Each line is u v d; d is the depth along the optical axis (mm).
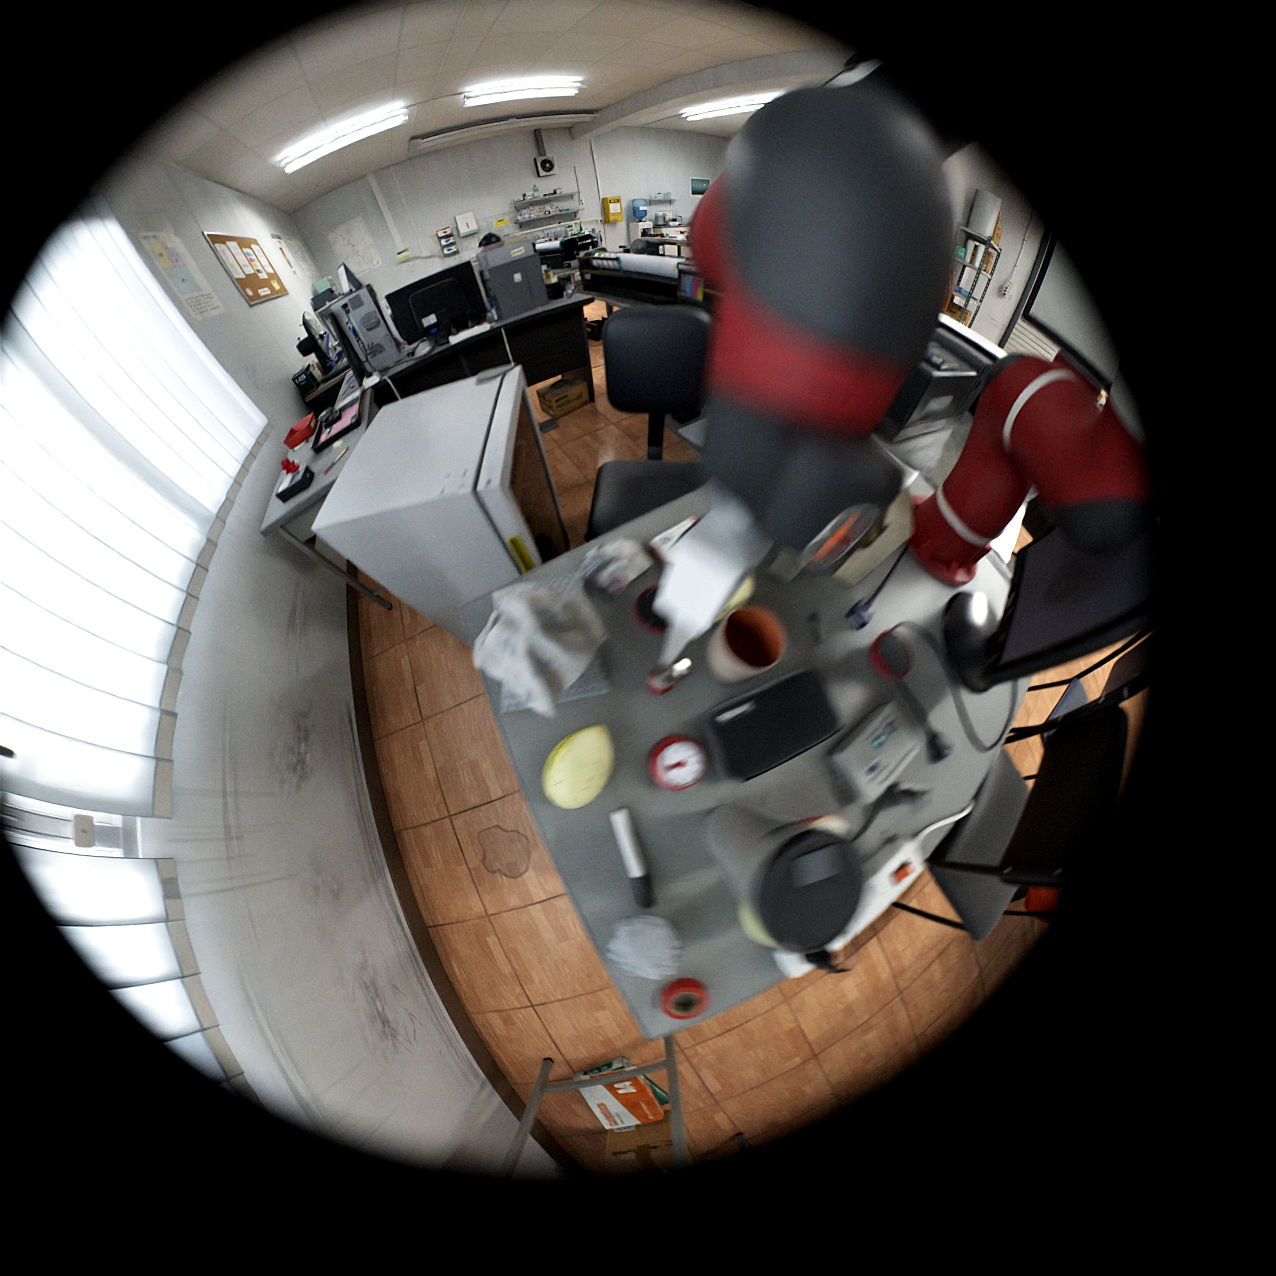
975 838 225
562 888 764
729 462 121
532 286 1265
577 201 3258
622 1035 421
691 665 384
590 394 1985
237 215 906
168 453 543
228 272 899
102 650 268
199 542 625
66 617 202
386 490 544
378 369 1338
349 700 1136
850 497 78
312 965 330
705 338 693
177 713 397
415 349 1422
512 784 976
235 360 1001
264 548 993
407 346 1520
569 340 1595
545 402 1962
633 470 995
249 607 822
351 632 1368
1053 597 115
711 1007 154
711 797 298
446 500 501
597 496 987
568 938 665
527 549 634
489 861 843
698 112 1452
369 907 611
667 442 1683
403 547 620
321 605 1237
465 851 870
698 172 3001
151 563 453
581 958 619
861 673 316
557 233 3472
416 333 1264
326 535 571
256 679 737
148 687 357
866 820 225
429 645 1323
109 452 338
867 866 105
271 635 878
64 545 213
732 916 217
